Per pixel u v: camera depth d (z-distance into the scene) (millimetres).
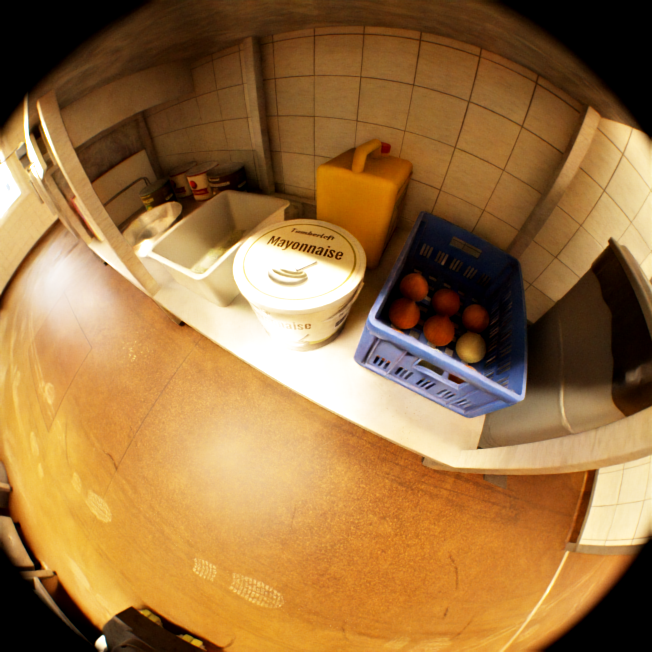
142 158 676
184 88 363
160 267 615
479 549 384
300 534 451
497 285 496
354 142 535
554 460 149
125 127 557
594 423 171
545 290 545
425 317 515
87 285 872
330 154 605
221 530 439
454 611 265
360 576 384
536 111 174
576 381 227
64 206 502
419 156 482
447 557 389
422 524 454
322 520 472
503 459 245
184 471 512
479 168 412
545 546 312
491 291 523
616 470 244
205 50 238
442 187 525
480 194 472
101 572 233
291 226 406
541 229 418
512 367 321
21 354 628
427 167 498
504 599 233
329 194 445
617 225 196
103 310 780
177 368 662
